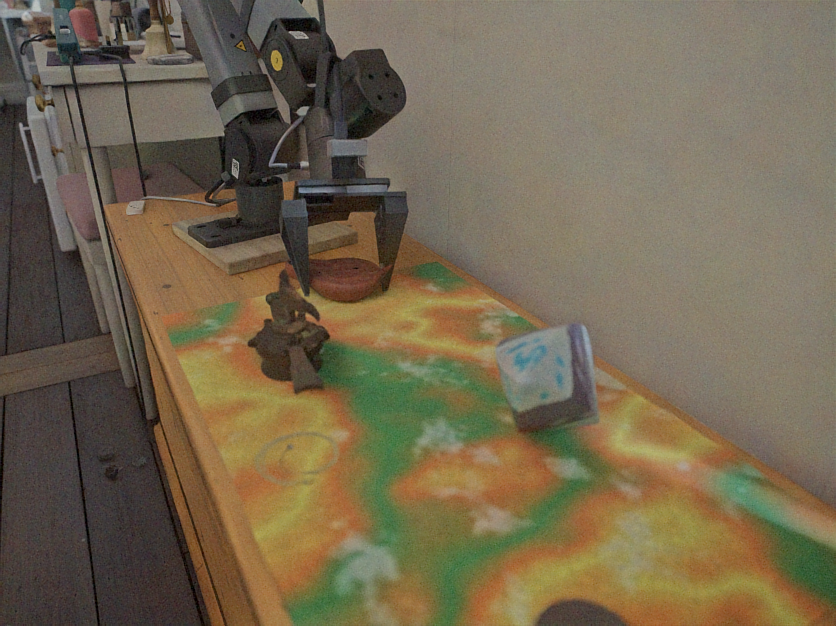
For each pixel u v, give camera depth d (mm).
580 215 670
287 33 690
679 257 570
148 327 688
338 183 678
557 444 493
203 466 477
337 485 451
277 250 816
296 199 703
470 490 445
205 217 930
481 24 749
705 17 500
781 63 456
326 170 688
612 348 670
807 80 443
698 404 586
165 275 784
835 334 463
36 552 1111
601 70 604
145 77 1159
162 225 950
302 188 673
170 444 1110
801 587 377
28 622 989
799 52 444
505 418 523
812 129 447
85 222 1357
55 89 1112
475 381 573
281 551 396
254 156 803
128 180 1590
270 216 862
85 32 1628
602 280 662
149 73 1160
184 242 887
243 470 463
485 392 556
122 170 1677
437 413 527
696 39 511
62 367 1654
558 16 638
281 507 431
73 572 1074
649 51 552
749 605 365
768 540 409
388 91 657
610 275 650
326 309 698
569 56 636
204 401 541
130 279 798
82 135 1157
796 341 490
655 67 550
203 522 824
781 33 452
